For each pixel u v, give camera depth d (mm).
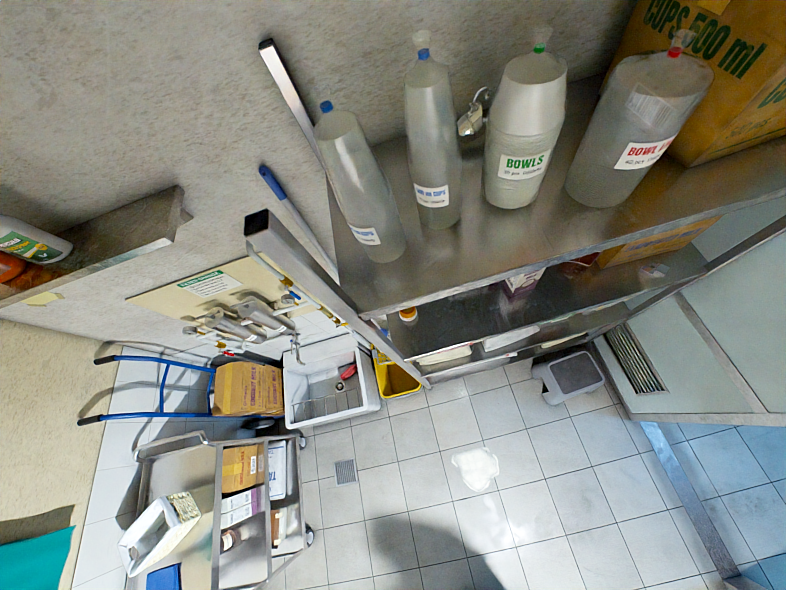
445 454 1714
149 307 1062
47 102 460
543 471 1575
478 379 1858
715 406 1021
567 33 558
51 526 895
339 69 531
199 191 691
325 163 345
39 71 423
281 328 1259
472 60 569
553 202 512
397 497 1667
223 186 696
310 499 1754
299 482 1657
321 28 468
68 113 481
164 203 631
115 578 1008
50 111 472
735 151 476
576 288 897
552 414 1685
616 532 1397
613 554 1364
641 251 832
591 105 597
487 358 1306
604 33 572
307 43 482
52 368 1021
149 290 982
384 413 1888
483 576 1433
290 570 1611
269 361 2005
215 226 805
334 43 492
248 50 471
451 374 1753
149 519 1017
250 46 466
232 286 1069
